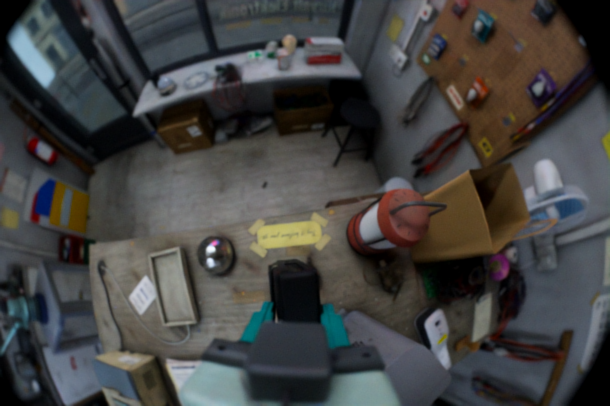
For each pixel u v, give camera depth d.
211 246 0.359
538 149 0.263
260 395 0.051
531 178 0.320
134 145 1.540
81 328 0.693
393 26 0.755
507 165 0.252
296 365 0.054
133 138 1.449
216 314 0.365
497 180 0.292
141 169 1.481
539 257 0.274
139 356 0.289
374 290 0.392
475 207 0.216
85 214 1.304
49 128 0.683
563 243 0.177
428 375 0.140
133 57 0.770
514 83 0.262
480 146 0.532
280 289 0.153
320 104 1.433
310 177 1.500
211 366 0.068
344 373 0.070
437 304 0.380
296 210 1.424
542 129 0.216
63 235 0.986
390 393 0.050
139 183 1.441
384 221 0.261
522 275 0.341
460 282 0.340
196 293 0.375
